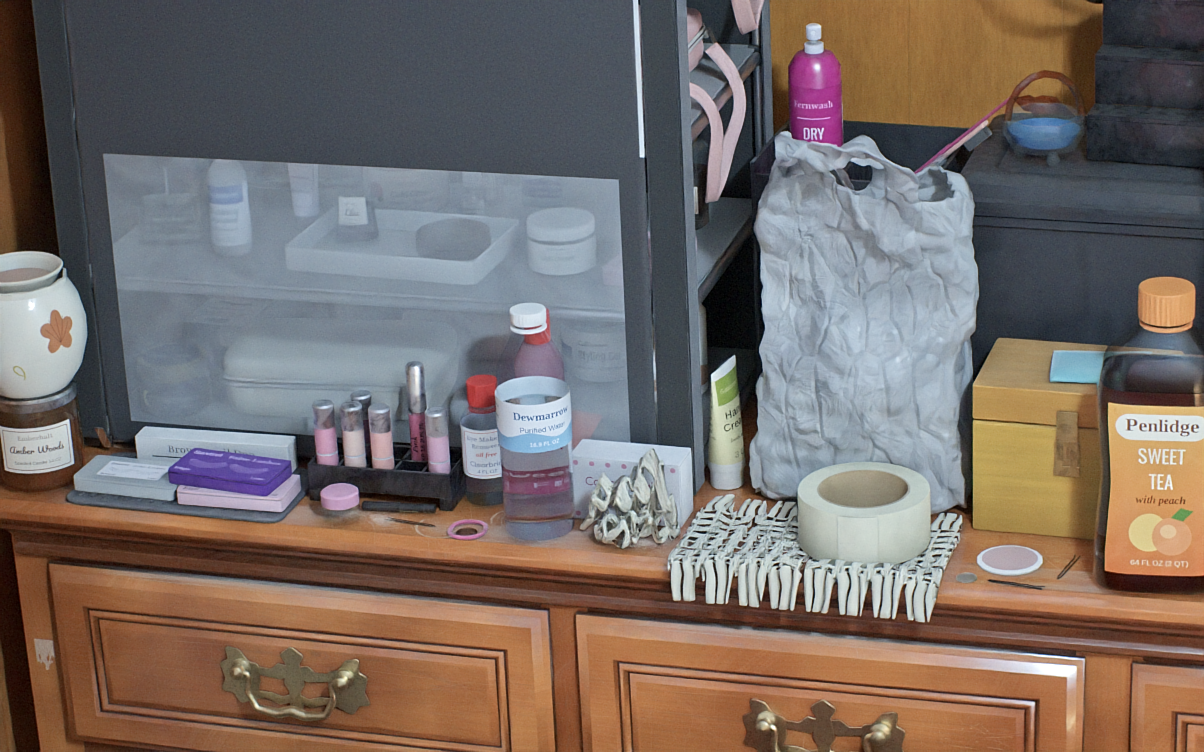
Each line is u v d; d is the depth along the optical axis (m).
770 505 2.845
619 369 3.062
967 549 2.743
